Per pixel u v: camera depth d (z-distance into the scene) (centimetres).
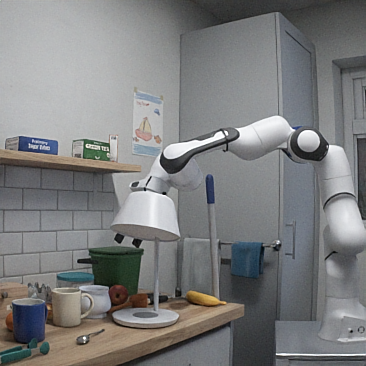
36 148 133.3
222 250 199.9
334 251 133.4
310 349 120.3
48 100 154.3
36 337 94.4
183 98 217.4
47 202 153.0
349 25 215.9
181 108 217.8
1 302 114.0
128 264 153.0
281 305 181.8
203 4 234.7
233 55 200.9
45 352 87.2
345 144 232.9
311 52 221.4
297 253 198.6
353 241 121.2
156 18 205.3
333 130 220.6
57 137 157.8
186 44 217.9
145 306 133.0
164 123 209.3
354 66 229.8
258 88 192.4
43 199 151.5
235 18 252.7
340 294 128.2
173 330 111.0
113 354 92.9
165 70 210.5
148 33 200.3
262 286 186.7
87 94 169.8
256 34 193.8
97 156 156.1
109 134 179.6
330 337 127.5
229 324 143.0
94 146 154.8
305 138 126.3
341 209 128.1
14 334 94.5
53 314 111.0
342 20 218.2
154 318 116.8
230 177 199.2
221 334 133.8
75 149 152.7
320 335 131.6
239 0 228.0
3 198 138.2
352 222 124.2
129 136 189.4
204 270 196.4
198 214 208.8
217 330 134.1
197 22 234.3
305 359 116.0
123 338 102.5
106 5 177.8
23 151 125.5
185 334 114.9
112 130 181.0
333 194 130.1
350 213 126.9
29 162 133.0
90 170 162.9
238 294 193.6
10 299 116.2
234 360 192.6
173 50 216.0
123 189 185.9
